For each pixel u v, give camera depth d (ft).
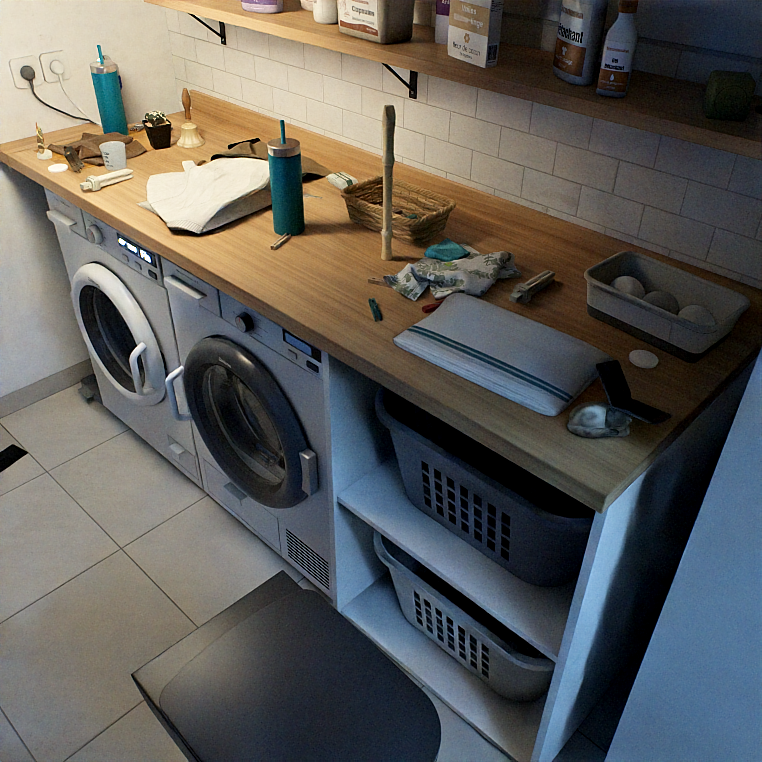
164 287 6.198
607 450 3.775
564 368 4.274
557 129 5.257
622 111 4.045
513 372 4.248
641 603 5.390
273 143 5.375
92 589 6.630
